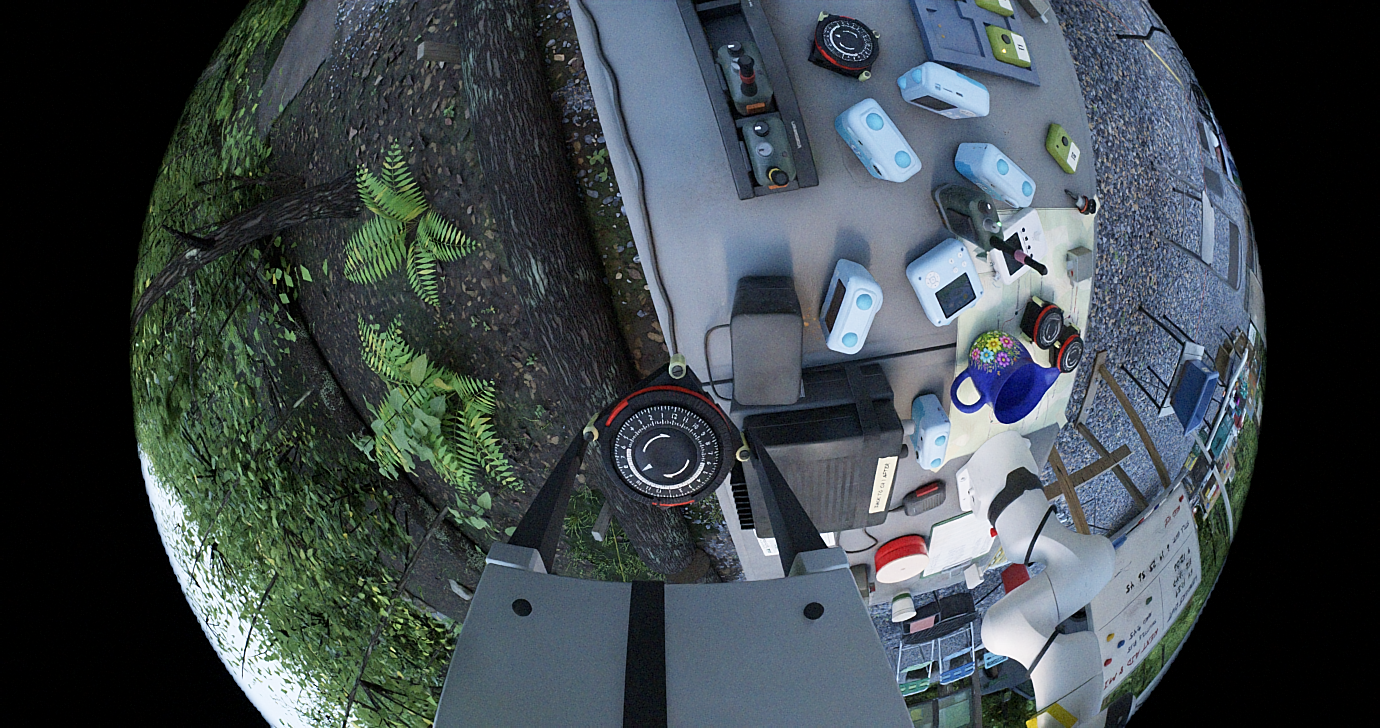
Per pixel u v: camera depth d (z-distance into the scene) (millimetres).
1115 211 688
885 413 392
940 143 324
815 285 443
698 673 66
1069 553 239
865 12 257
